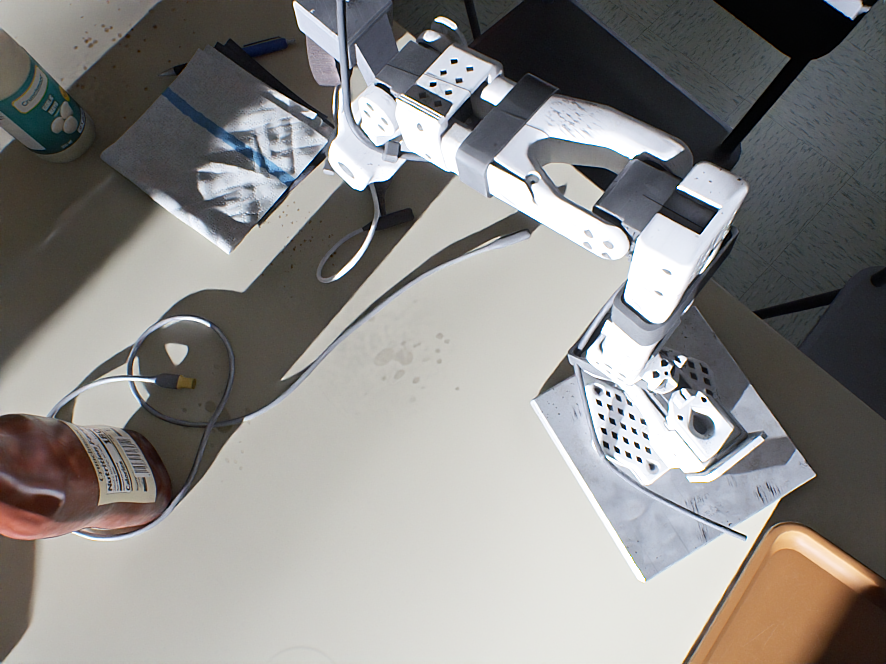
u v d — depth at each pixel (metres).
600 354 0.362
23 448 0.335
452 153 0.273
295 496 0.465
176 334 0.503
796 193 1.308
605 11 1.448
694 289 0.273
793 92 1.371
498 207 0.521
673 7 1.443
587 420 0.429
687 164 0.250
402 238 0.517
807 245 1.276
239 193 0.524
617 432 0.435
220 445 0.478
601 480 0.443
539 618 0.436
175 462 0.476
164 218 0.531
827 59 1.390
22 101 0.470
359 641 0.437
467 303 0.499
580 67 0.890
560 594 0.440
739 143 0.826
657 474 0.427
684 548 0.428
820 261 1.266
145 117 0.538
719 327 0.486
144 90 0.566
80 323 0.509
